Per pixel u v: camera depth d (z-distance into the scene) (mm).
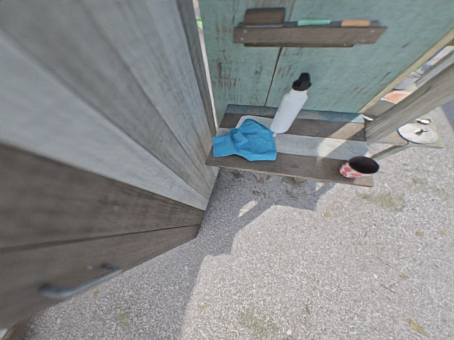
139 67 297
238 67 579
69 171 222
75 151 223
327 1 376
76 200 241
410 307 946
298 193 1339
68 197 229
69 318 1036
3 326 191
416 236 1123
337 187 1341
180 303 1033
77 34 193
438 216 1176
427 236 1119
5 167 162
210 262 1136
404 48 437
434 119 1619
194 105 585
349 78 544
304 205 1286
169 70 389
